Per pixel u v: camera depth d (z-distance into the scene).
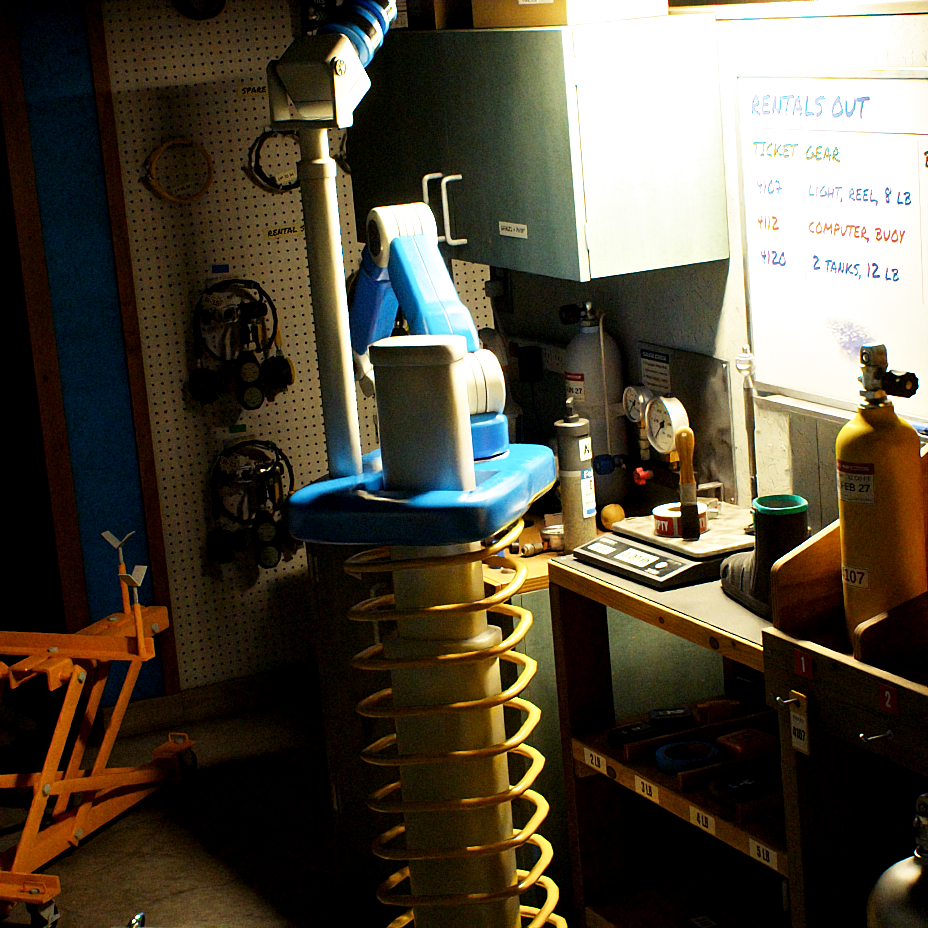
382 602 3.668
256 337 6.163
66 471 6.075
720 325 4.180
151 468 6.172
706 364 4.235
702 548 3.776
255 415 6.298
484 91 4.205
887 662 3.093
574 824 4.071
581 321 4.485
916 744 2.955
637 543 3.910
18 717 6.509
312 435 6.377
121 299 6.067
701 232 4.077
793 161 3.861
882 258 3.680
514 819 4.170
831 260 3.807
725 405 4.199
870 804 3.604
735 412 4.182
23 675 5.339
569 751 4.040
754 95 3.933
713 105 4.048
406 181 4.581
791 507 3.466
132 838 5.507
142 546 6.213
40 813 5.142
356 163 4.793
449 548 3.518
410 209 3.794
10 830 5.629
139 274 6.100
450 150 4.375
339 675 4.860
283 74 3.519
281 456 6.263
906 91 3.554
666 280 4.327
